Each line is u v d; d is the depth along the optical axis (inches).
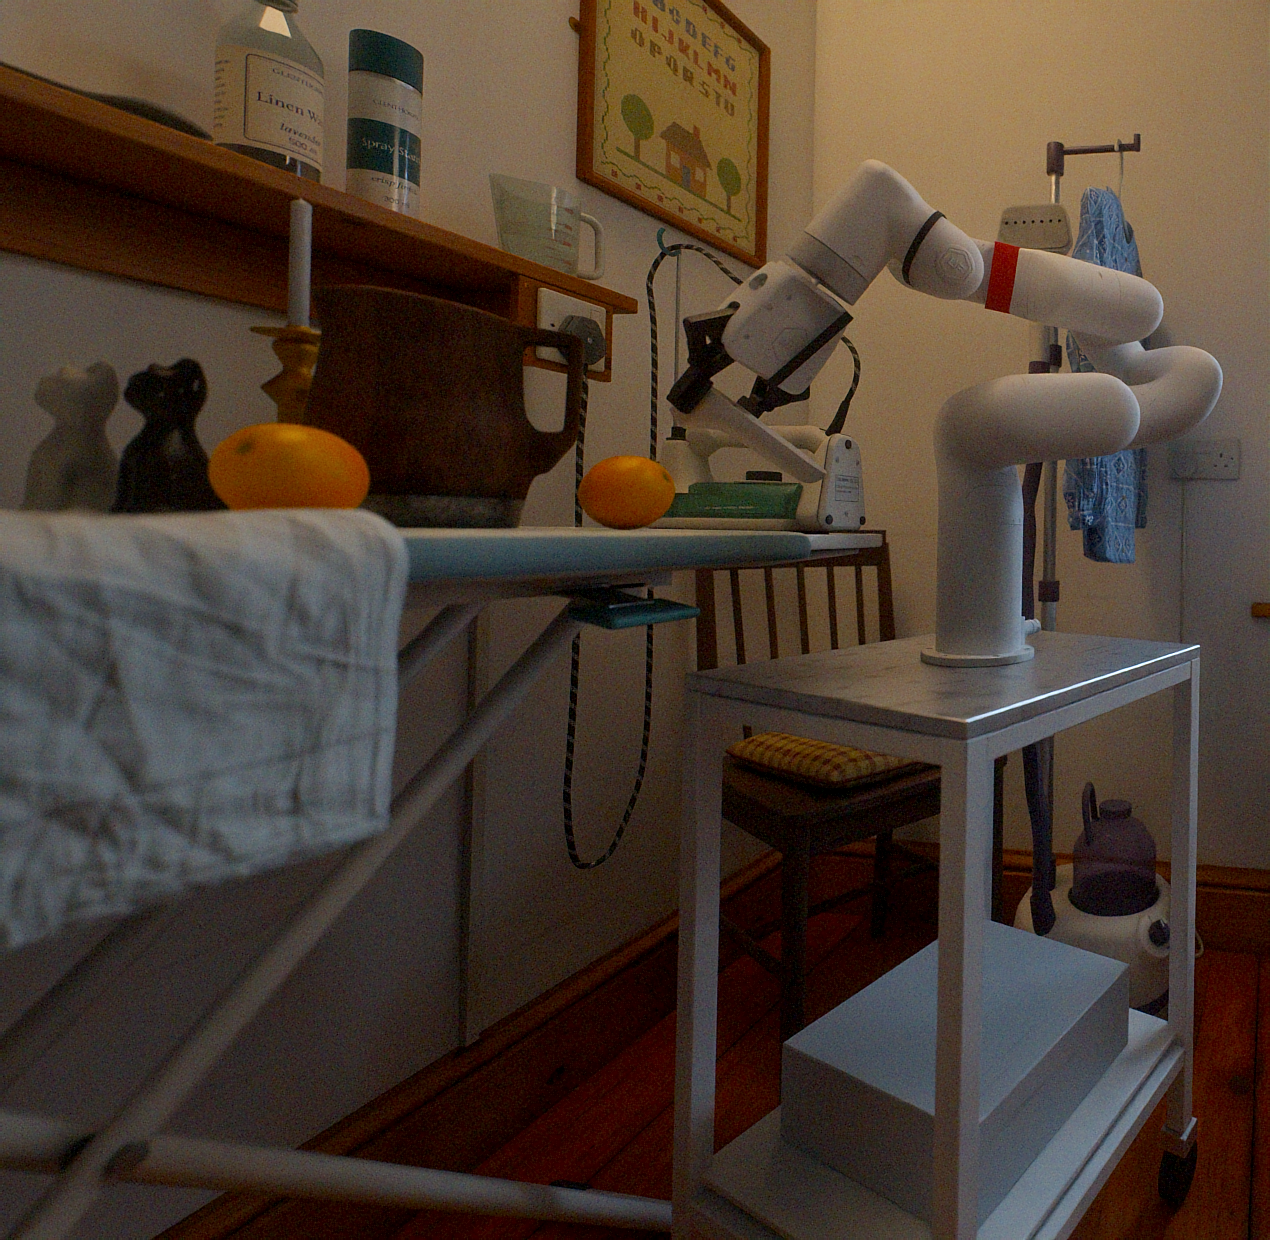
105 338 26.43
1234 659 60.29
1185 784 37.18
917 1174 26.89
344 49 33.04
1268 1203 37.03
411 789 21.14
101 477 19.99
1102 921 47.77
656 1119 41.68
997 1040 30.62
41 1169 15.50
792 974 40.85
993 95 63.90
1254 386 60.35
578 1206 27.42
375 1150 34.03
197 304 28.66
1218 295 60.87
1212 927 59.40
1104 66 62.51
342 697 14.83
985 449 30.22
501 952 40.32
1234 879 59.33
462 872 38.32
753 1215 27.14
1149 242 61.76
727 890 56.15
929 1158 26.65
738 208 56.80
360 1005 34.10
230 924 29.80
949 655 31.51
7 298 24.39
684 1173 28.19
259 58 27.18
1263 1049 48.06
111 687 11.86
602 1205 28.44
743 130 57.21
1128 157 62.11
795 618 64.67
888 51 65.36
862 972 55.70
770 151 60.65
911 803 47.01
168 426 19.51
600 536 21.52
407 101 31.79
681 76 51.24
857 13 65.83
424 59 36.12
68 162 24.09
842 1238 26.08
